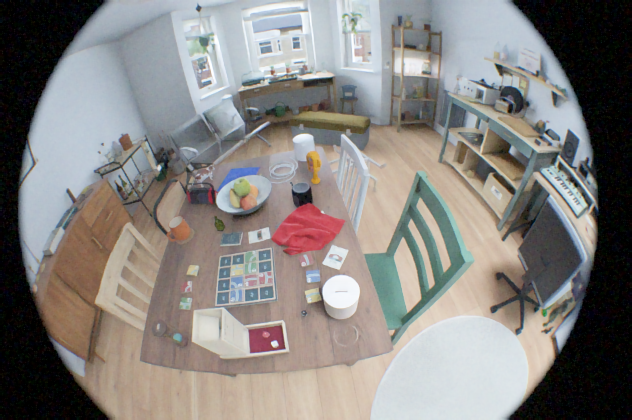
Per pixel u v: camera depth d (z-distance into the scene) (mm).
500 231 1545
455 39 1907
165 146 2946
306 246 817
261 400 920
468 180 1941
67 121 1145
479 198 1892
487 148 1636
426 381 875
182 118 2823
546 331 712
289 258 788
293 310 639
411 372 944
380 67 2714
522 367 659
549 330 683
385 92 2979
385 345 521
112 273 603
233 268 757
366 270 715
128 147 2077
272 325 595
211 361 519
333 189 1051
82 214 1165
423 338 1084
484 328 1004
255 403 904
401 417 744
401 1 1967
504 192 1485
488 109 1481
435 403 752
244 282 717
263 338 571
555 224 572
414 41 2408
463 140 1887
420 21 2170
